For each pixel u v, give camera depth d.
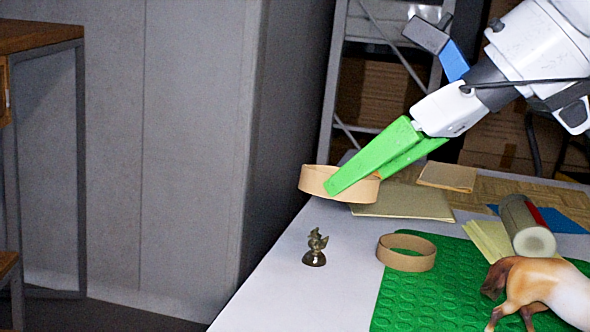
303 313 0.643
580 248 0.920
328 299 0.680
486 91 0.487
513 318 0.672
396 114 2.405
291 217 2.494
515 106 2.379
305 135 2.470
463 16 5.222
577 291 0.517
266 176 1.969
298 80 2.169
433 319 0.652
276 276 0.724
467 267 0.799
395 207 0.998
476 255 0.844
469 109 0.480
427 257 0.767
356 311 0.659
